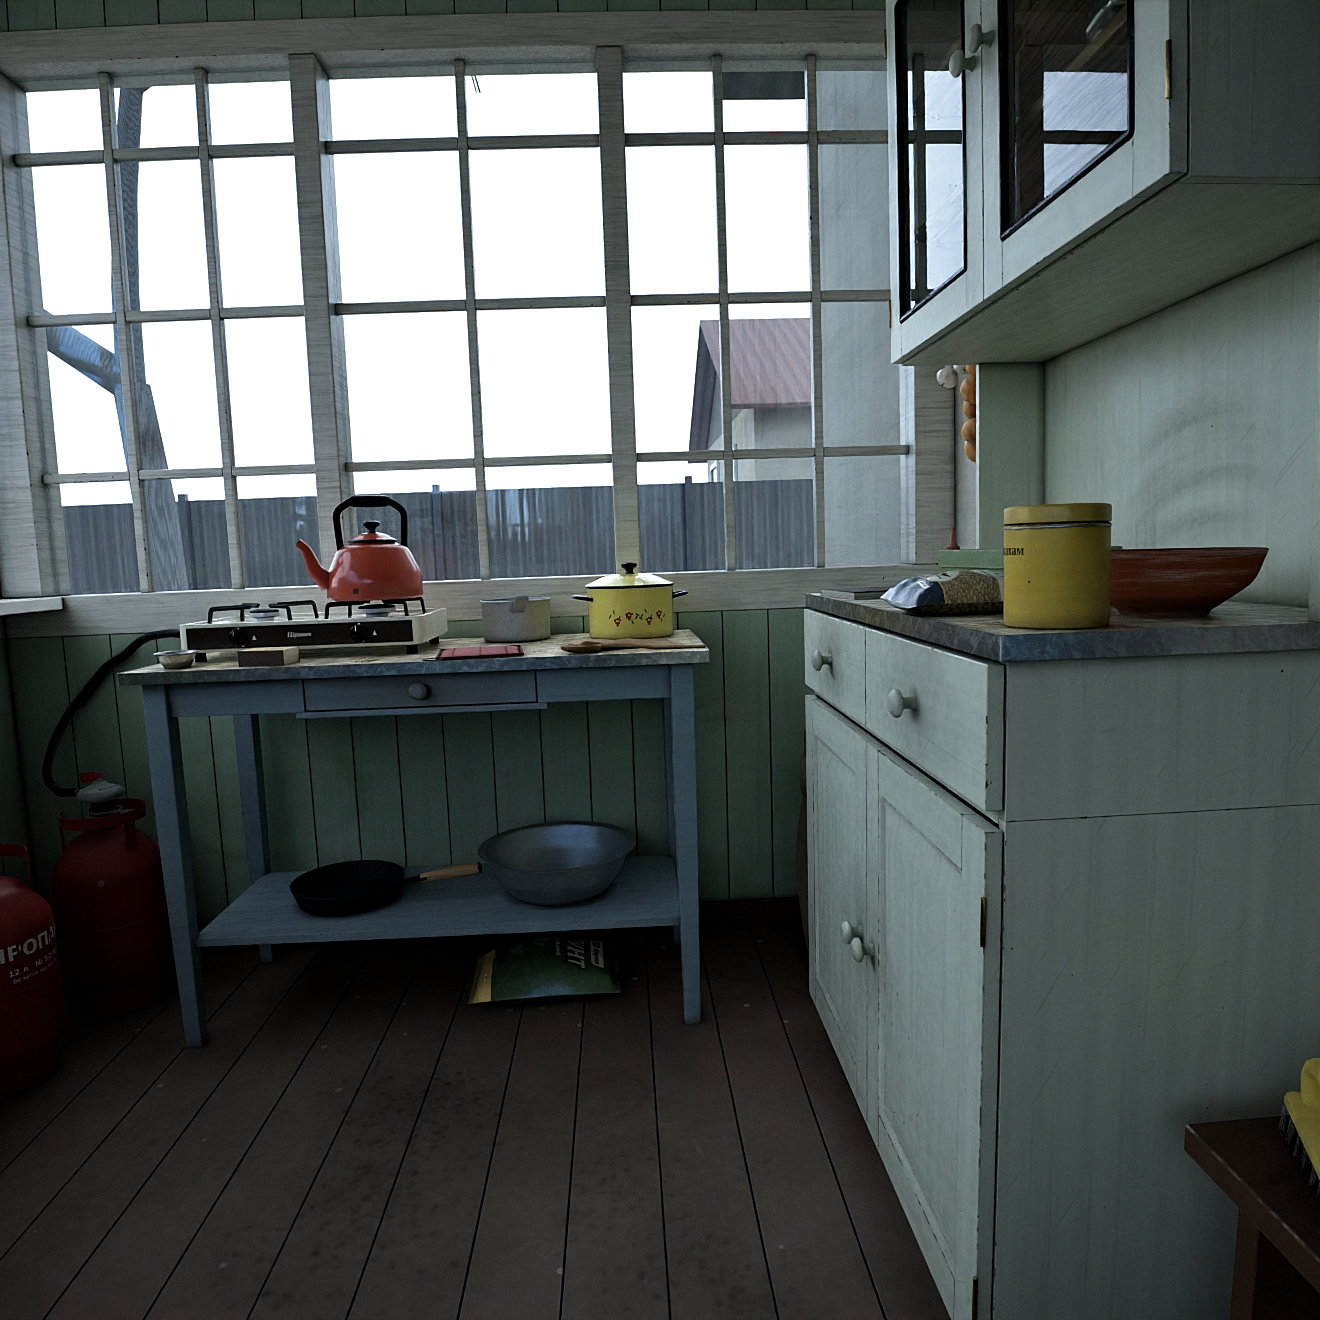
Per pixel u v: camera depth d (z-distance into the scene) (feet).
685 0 6.692
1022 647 2.728
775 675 7.317
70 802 7.180
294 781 7.244
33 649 7.028
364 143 6.845
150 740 5.597
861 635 4.240
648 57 6.886
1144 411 4.403
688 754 5.758
